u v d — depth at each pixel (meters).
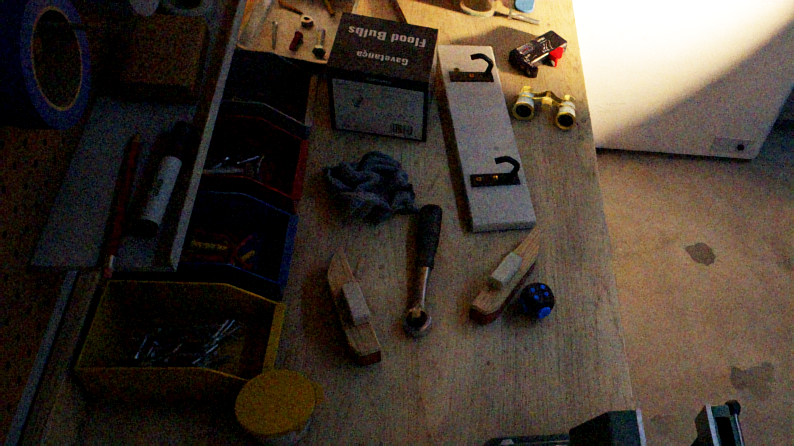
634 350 2.046
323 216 0.981
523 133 1.184
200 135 0.758
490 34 1.305
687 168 2.554
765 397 2.083
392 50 1.038
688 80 2.262
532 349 0.956
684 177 2.522
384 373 0.877
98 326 0.753
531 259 0.997
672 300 2.190
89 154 0.708
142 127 0.743
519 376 0.927
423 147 1.104
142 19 0.790
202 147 0.739
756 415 2.038
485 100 1.176
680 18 2.069
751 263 2.376
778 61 2.271
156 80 0.748
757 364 2.143
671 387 2.010
